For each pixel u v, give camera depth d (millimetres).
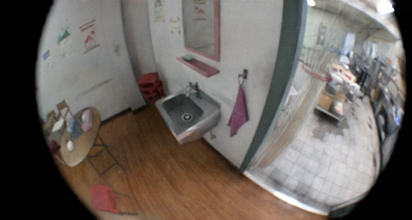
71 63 697
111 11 917
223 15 510
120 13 1037
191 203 726
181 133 643
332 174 702
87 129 544
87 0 554
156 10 1131
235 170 1106
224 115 834
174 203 690
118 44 1210
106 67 1261
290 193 728
